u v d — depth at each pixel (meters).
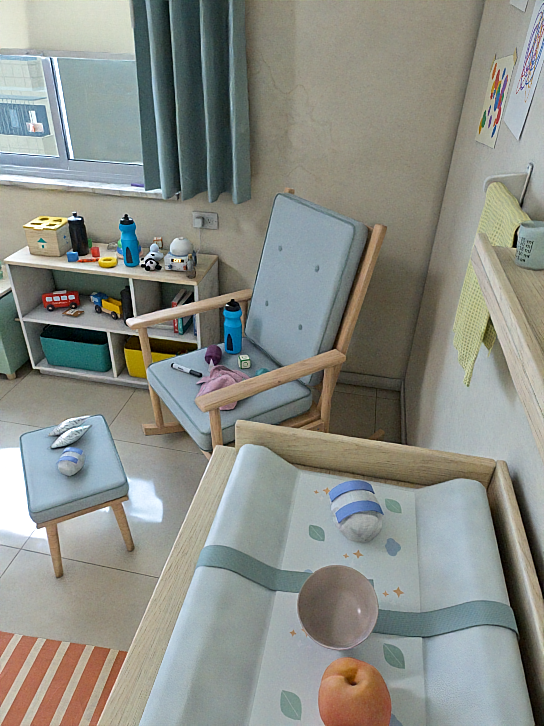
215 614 0.620
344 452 0.894
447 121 1.962
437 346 1.762
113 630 1.554
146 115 2.102
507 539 0.751
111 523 1.887
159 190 2.353
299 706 0.572
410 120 1.986
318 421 1.877
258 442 0.922
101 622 1.573
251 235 2.365
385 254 2.285
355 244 1.631
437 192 2.104
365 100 1.981
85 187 2.374
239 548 0.703
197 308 2.002
